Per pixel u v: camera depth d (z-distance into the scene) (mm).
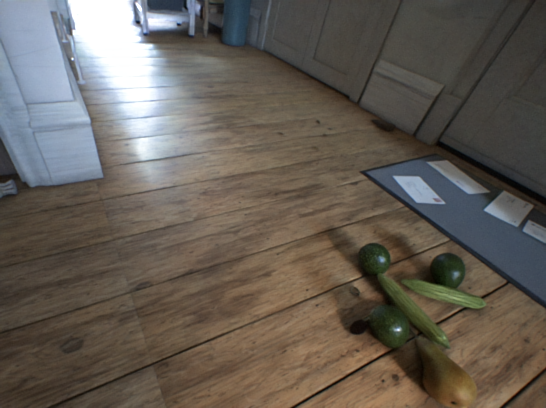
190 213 808
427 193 1008
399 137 1338
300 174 1017
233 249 732
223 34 2179
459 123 1208
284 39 1986
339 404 504
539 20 942
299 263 724
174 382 499
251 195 899
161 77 1548
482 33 1072
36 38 614
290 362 546
